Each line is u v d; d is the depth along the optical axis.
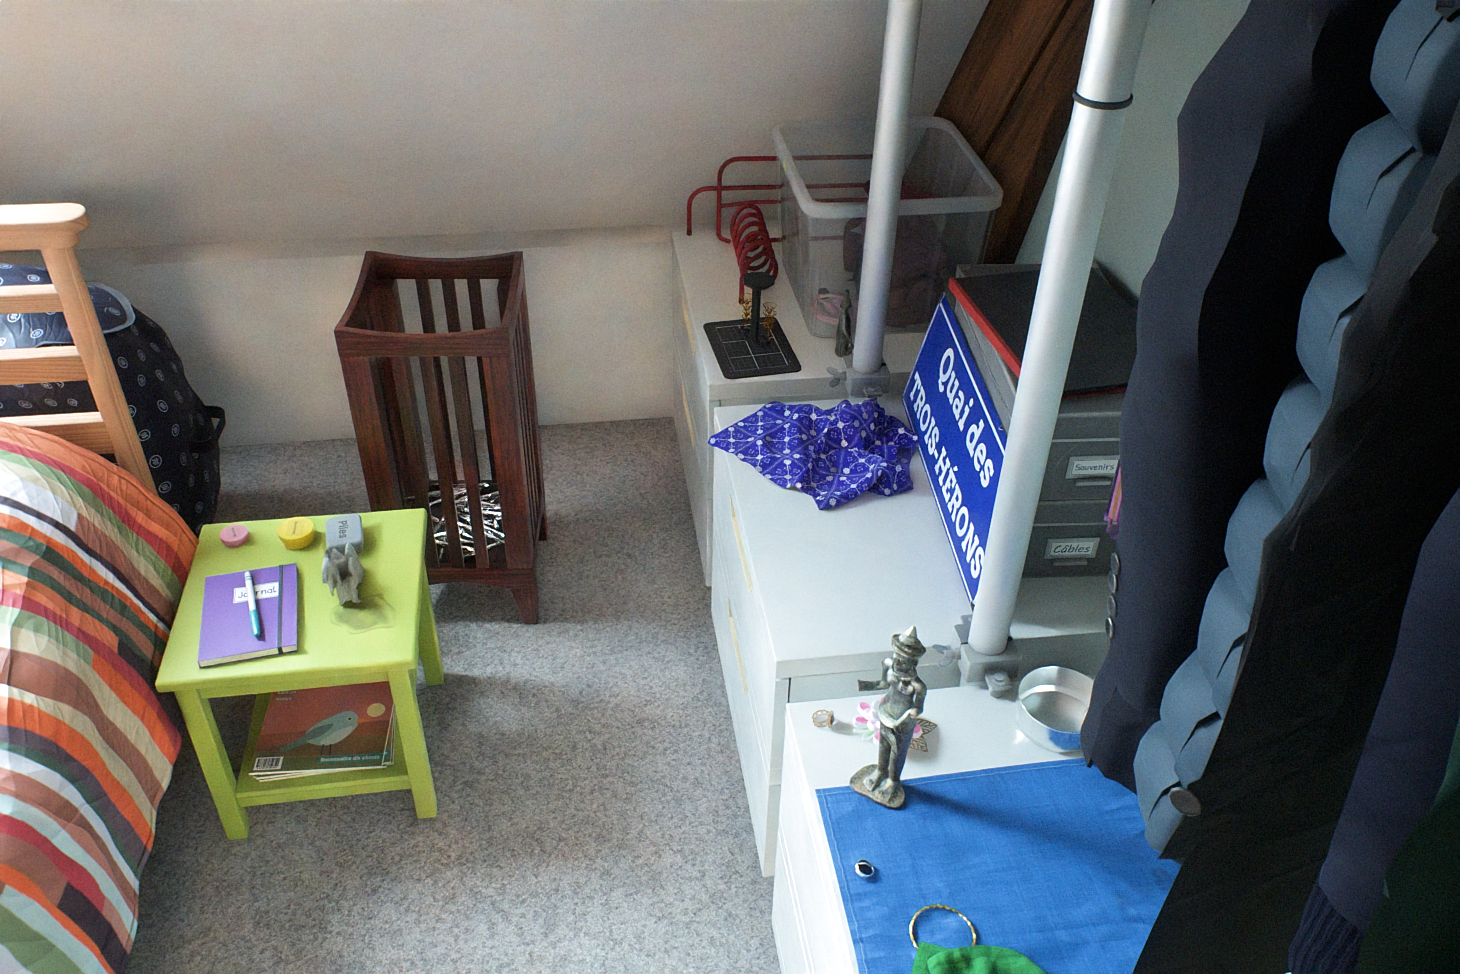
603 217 2.628
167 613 1.823
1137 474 0.634
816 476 1.785
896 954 1.194
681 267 2.297
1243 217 0.509
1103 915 1.233
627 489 2.679
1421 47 0.418
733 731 2.145
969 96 2.149
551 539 2.542
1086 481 1.522
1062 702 1.457
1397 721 0.445
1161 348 0.568
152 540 1.839
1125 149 1.685
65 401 1.961
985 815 1.325
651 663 2.269
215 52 1.959
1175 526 0.616
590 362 2.780
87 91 2.026
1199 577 0.627
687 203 2.361
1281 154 0.492
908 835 1.303
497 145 2.306
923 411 1.837
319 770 1.914
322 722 1.987
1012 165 1.995
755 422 1.898
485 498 2.364
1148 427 0.604
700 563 2.492
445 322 2.665
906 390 1.928
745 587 1.729
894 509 1.739
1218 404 0.558
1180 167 0.563
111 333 2.037
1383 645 0.488
